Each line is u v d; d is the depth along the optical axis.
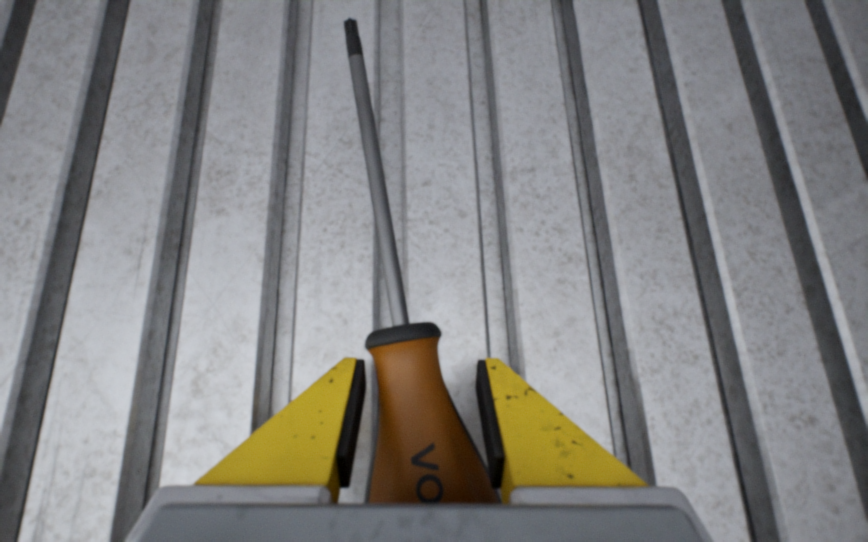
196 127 0.156
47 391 0.129
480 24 0.173
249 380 0.120
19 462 0.119
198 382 0.120
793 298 0.132
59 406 0.117
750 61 0.162
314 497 0.069
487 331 0.127
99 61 0.153
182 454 0.115
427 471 0.088
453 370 0.123
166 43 0.151
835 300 0.133
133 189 0.136
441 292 0.129
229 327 0.124
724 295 0.133
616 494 0.069
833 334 0.133
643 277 0.132
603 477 0.074
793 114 0.151
